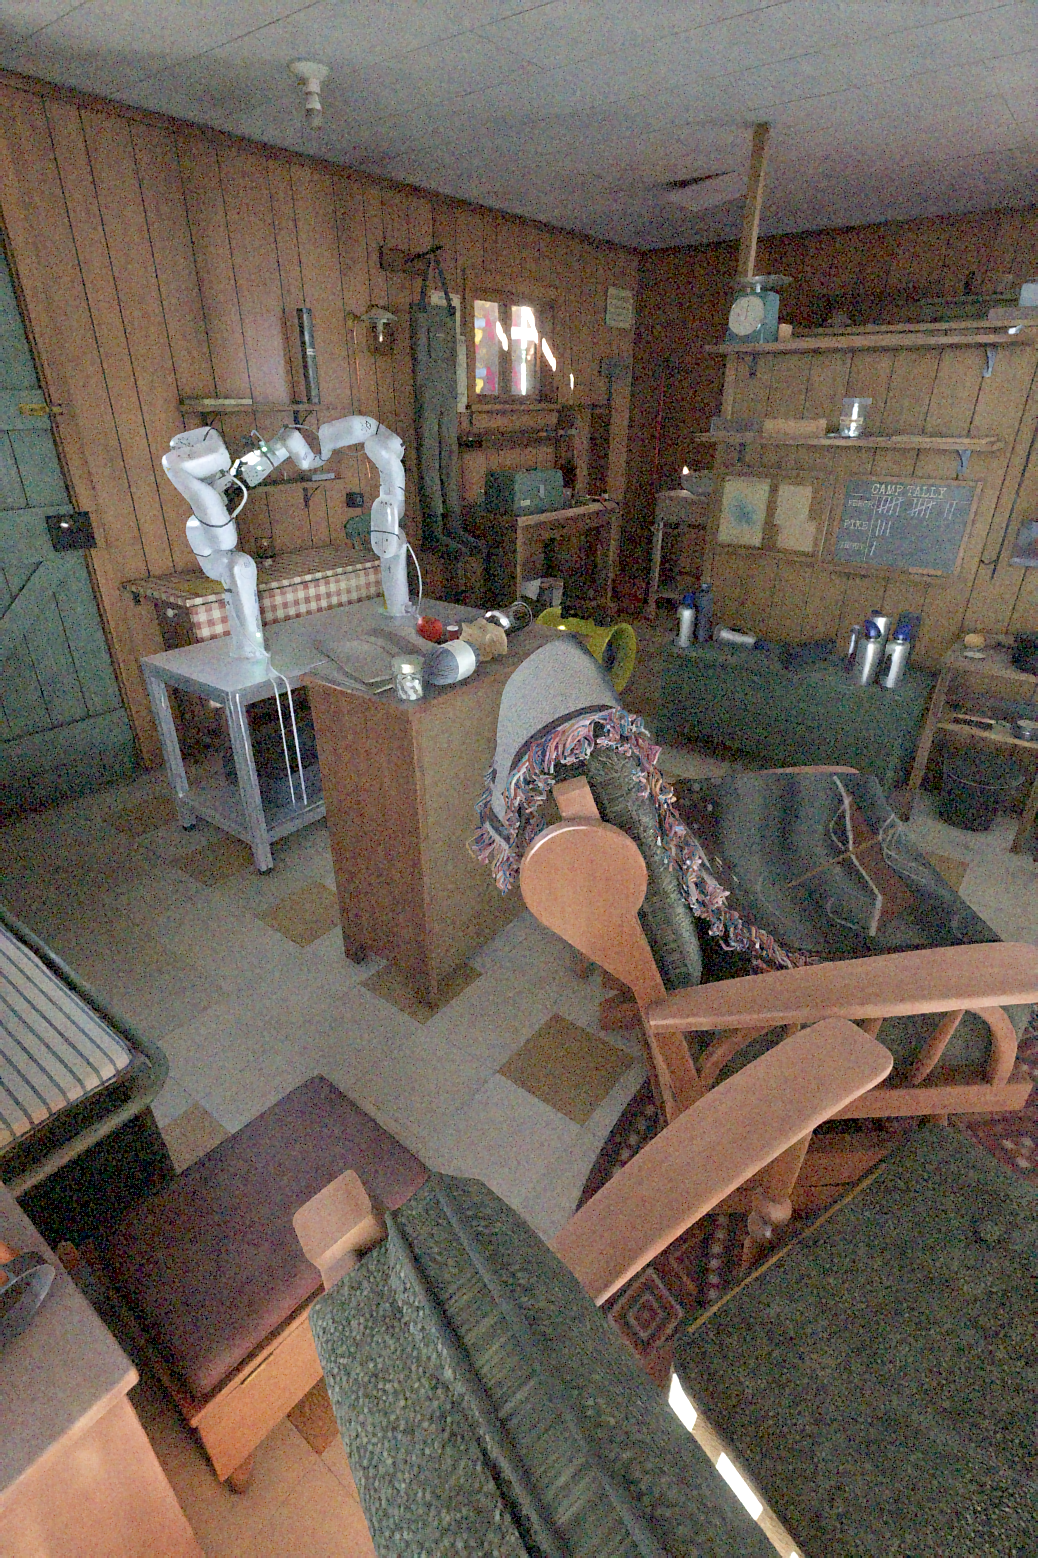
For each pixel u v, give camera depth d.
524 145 2.657
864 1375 0.763
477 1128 1.532
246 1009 1.827
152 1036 1.750
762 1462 0.700
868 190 3.224
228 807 2.419
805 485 2.737
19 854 2.441
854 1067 0.887
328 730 1.653
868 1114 1.230
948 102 2.258
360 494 3.351
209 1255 1.002
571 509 3.878
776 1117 0.829
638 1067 1.672
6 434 2.310
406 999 1.859
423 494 3.483
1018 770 2.505
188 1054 1.702
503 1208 0.412
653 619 5.016
